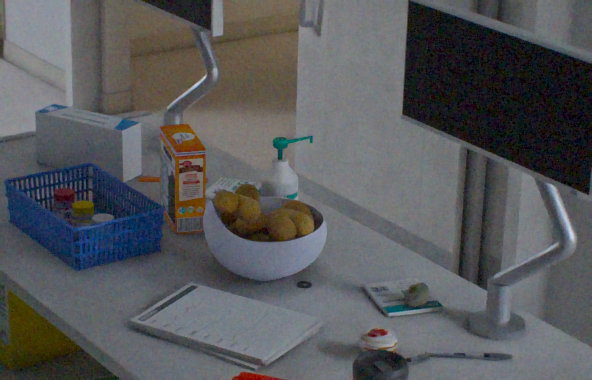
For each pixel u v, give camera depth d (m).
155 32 7.975
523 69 2.553
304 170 5.636
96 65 7.020
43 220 3.050
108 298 2.875
